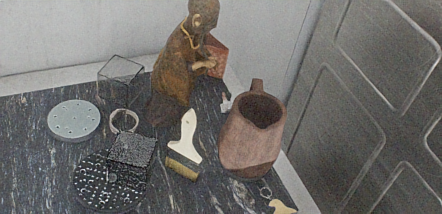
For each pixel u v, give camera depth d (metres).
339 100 1.307
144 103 1.071
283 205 0.919
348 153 1.313
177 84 0.914
